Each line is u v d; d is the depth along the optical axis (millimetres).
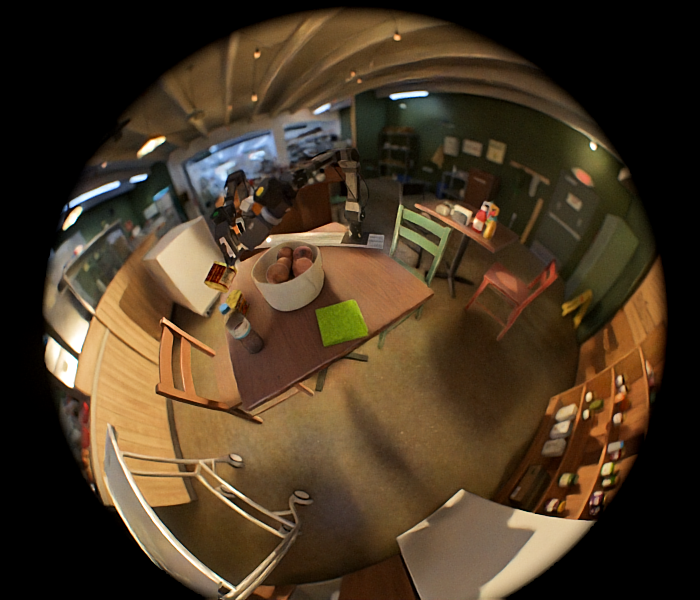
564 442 425
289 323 566
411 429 978
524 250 2340
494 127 1305
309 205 1693
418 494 712
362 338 528
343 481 800
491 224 827
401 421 1015
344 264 729
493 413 954
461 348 1286
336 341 514
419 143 3046
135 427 414
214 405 571
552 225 1652
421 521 582
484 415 960
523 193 1862
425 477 778
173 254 931
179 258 1008
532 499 315
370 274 688
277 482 769
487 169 2210
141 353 803
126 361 583
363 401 1105
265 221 373
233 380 740
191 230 1033
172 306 1597
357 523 614
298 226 1815
